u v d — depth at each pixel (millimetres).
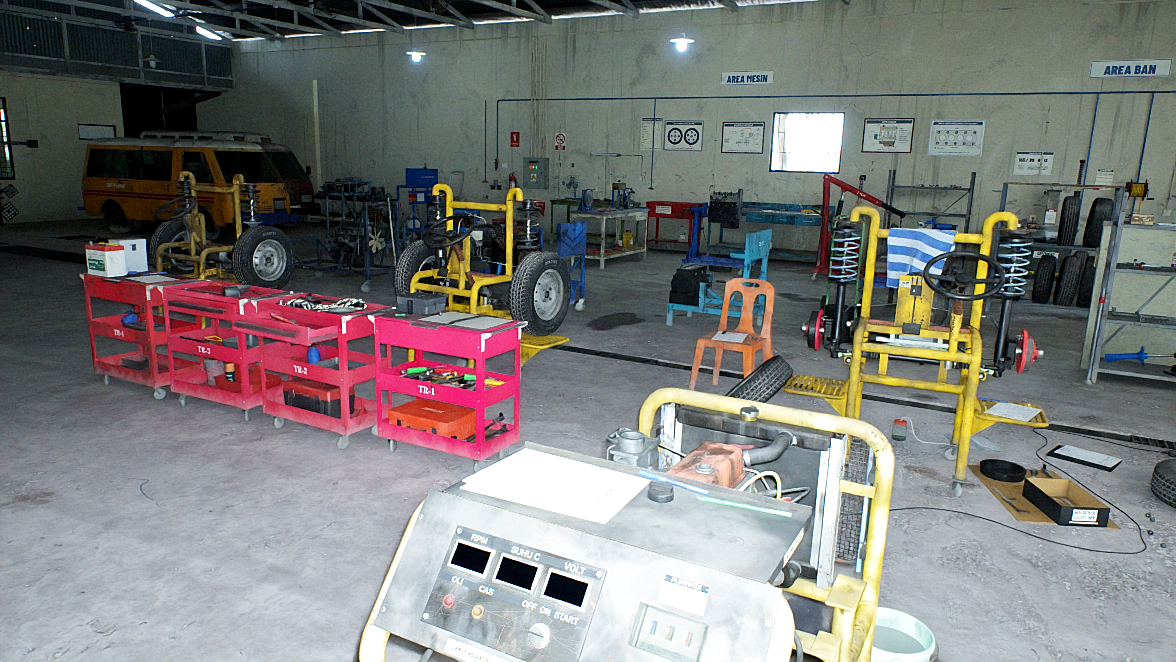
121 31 17358
